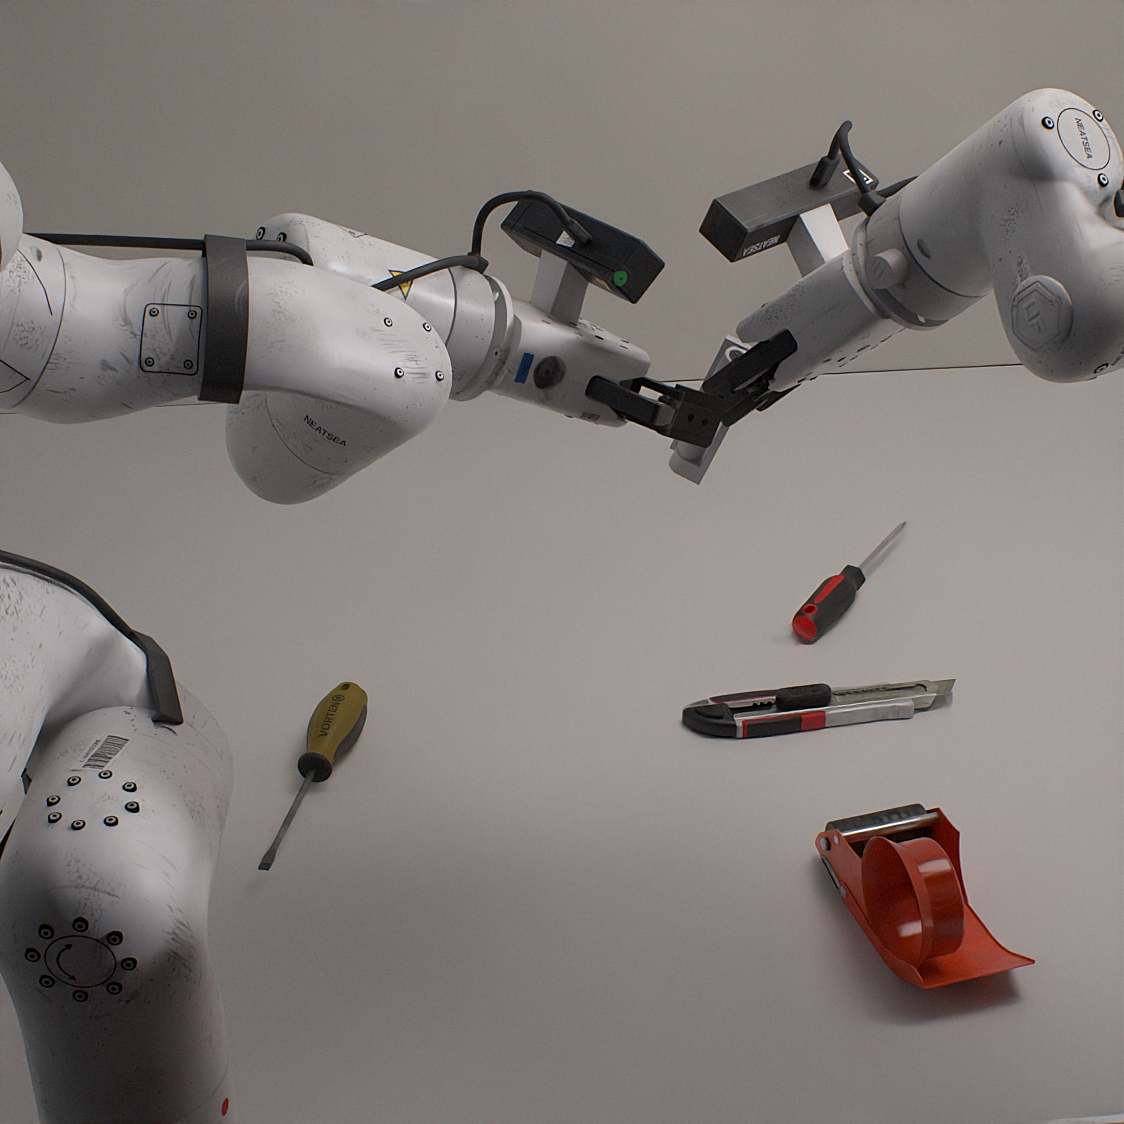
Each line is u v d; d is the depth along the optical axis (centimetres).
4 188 94.1
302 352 104.7
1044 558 182.7
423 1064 130.4
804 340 122.5
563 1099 127.7
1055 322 108.0
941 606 176.1
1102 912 142.2
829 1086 128.5
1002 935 140.3
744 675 167.4
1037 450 200.0
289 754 158.7
